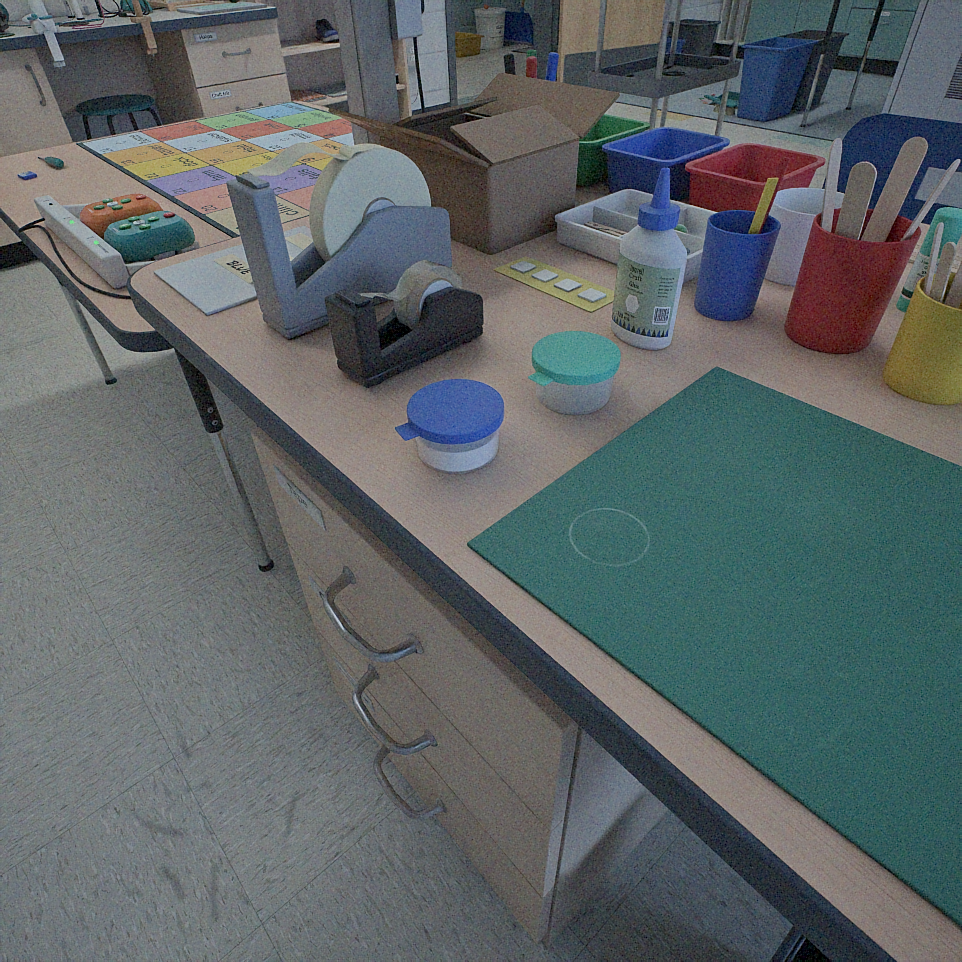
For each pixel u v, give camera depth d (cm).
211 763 102.9
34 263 260.8
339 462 45.3
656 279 51.0
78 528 144.3
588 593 35.5
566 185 74.3
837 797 27.1
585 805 56.8
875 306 50.9
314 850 92.7
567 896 73.7
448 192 72.3
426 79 395.5
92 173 143.4
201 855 92.7
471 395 44.2
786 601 34.7
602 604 34.9
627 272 52.5
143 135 166.9
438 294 52.2
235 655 117.9
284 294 55.8
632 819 77.8
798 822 26.6
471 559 38.1
